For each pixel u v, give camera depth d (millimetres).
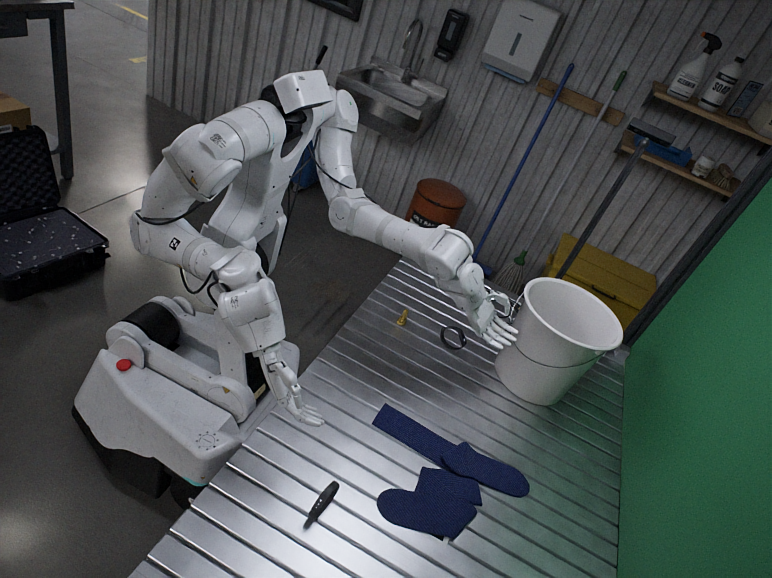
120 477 1637
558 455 1337
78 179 2857
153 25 3593
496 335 1354
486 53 2726
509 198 3196
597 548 1158
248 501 1004
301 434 1155
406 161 3339
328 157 1320
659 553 1013
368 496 1102
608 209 3000
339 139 1318
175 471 1522
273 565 929
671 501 1064
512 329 1357
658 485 1144
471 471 1204
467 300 1236
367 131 3352
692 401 1186
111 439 1598
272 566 928
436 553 1038
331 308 2665
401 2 2905
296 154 1218
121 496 1661
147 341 1594
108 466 1642
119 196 2850
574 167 2965
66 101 2577
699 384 1194
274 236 1388
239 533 954
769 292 1107
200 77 3651
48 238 2243
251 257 974
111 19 4878
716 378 1137
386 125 2877
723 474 947
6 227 2217
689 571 903
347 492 1081
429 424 1287
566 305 1521
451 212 3003
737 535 835
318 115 1208
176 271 2531
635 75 2643
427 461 1201
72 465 1689
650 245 2997
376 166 3445
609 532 1201
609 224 3030
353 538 1010
